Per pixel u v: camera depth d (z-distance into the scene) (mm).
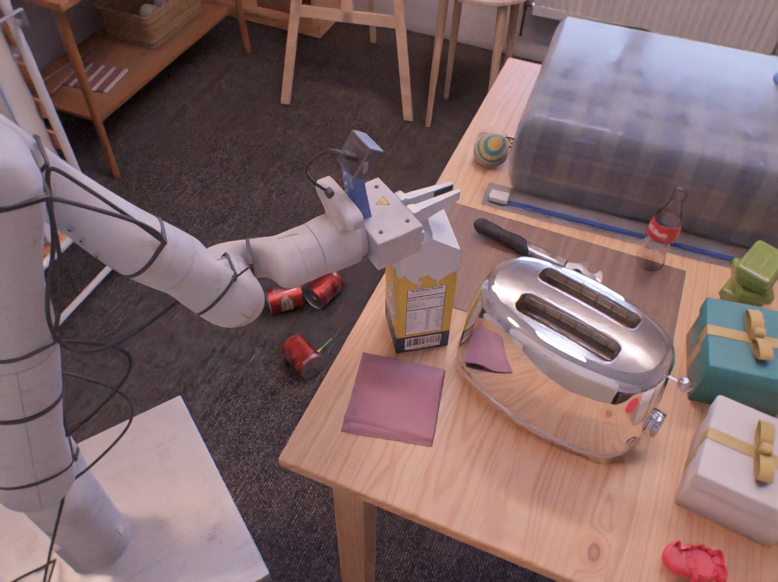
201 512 1080
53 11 2154
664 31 2860
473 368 1023
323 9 2695
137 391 2040
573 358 878
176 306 2253
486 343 965
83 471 864
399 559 1739
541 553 903
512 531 921
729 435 910
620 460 993
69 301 2256
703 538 921
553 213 1319
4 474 748
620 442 940
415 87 3113
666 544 914
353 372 1080
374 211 873
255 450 1925
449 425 1023
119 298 2269
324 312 2252
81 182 597
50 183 581
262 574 1021
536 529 923
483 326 957
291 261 814
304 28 3364
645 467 986
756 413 934
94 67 2722
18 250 562
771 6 2631
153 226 682
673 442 1014
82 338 2160
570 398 907
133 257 670
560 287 998
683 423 1035
